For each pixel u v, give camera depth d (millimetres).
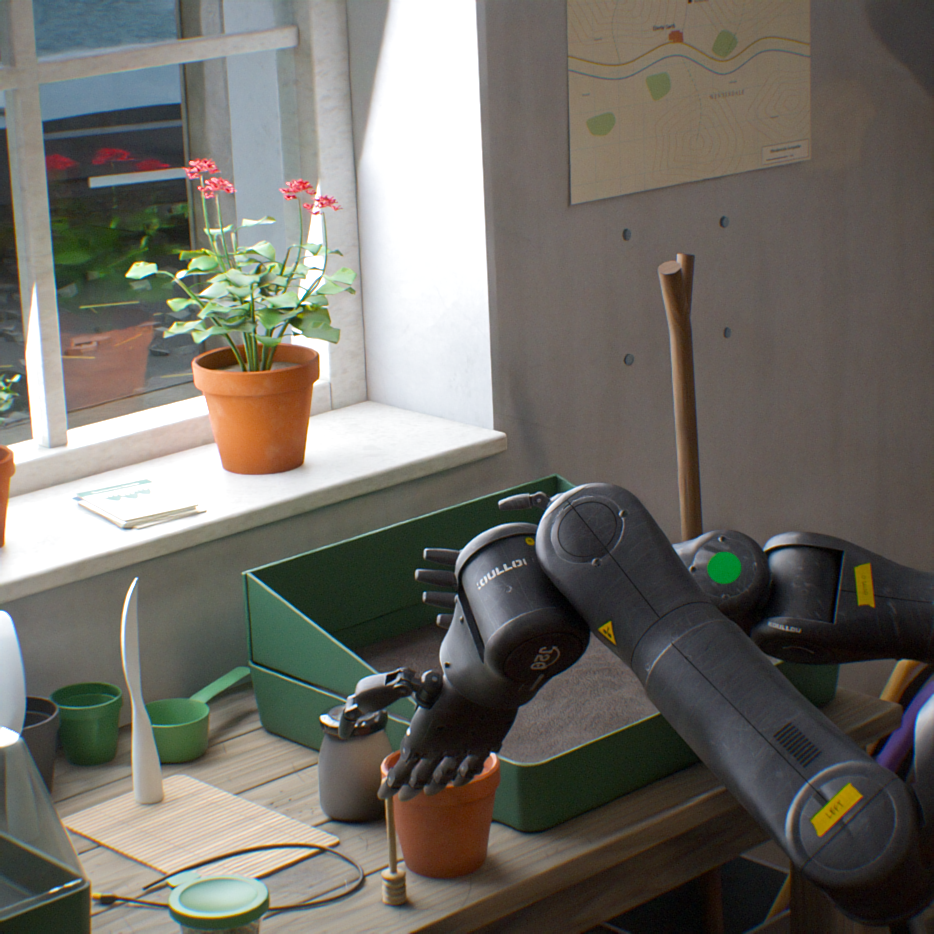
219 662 2551
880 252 3199
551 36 2727
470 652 1811
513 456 2801
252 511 2520
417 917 2022
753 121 2980
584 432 2870
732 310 3016
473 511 2589
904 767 3196
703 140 2924
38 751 2255
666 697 1696
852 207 3148
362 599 2501
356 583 2492
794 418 3137
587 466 2884
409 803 2064
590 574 1739
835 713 2405
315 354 2651
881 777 1582
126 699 2478
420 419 2823
